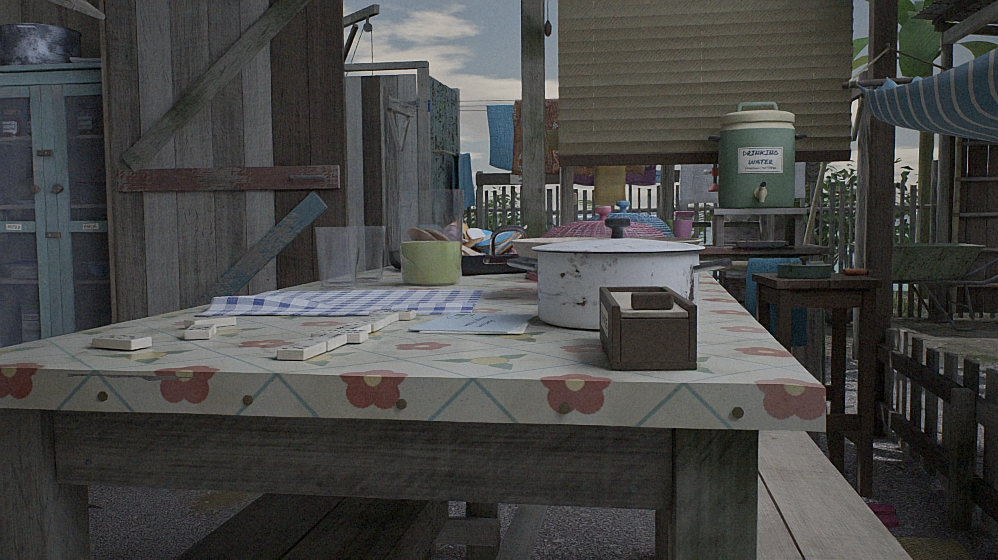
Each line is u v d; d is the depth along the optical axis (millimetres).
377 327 1025
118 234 3406
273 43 3250
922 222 7329
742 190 3343
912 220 7339
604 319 849
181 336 997
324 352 874
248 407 760
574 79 3736
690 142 3675
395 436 793
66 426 845
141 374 777
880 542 1237
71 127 3667
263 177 3274
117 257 3444
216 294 3337
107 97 3403
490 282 1732
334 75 3221
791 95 3601
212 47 3288
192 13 3291
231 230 3330
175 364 808
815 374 3259
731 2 3607
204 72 3300
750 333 984
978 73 1842
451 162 7506
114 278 3454
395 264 2146
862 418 2827
